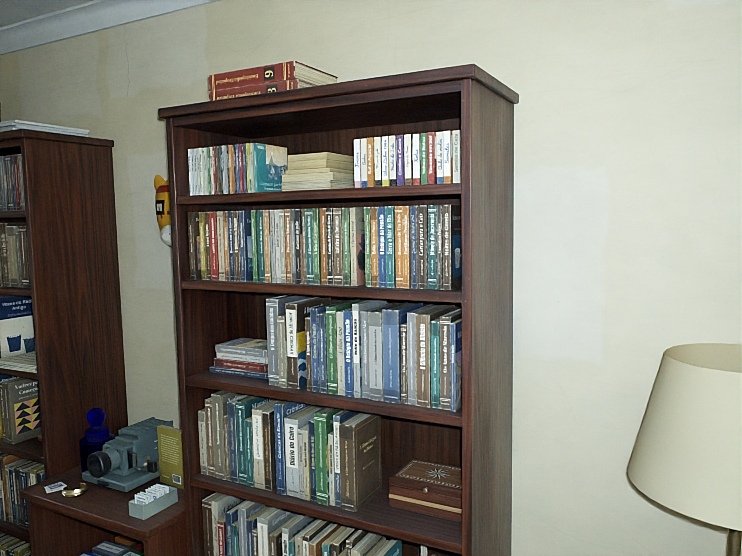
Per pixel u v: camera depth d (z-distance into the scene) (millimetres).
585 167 1403
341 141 1673
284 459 1519
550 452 1505
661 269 1348
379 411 1340
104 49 2113
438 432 1617
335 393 1429
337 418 1437
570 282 1443
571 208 1426
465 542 1267
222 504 1667
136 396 2204
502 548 1479
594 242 1409
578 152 1407
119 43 2076
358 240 1381
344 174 1432
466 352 1226
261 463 1557
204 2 1869
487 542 1364
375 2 1612
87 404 2060
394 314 1332
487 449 1340
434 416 1278
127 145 2104
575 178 1416
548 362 1486
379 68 1625
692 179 1302
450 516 1383
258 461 1561
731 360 1218
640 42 1324
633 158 1353
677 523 1381
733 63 1247
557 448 1496
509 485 1519
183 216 1590
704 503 985
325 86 1306
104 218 2097
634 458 1152
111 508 1703
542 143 1443
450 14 1519
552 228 1451
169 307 2081
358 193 1313
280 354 1490
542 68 1427
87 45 2152
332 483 1461
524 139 1463
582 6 1373
